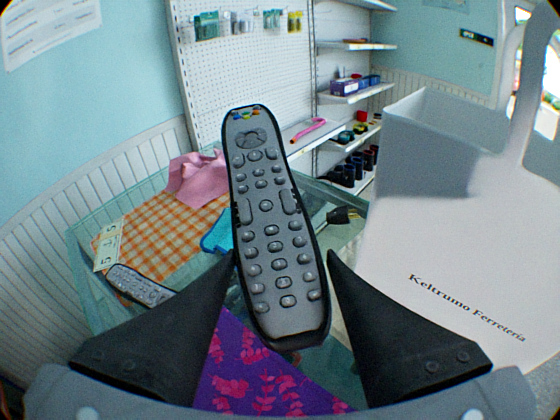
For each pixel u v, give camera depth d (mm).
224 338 328
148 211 567
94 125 743
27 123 509
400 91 1954
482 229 133
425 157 143
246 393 264
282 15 1077
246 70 1111
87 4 459
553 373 149
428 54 1556
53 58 482
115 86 739
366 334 77
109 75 697
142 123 904
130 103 822
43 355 756
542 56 51
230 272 142
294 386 269
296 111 1522
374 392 60
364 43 1436
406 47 1655
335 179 1975
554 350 93
